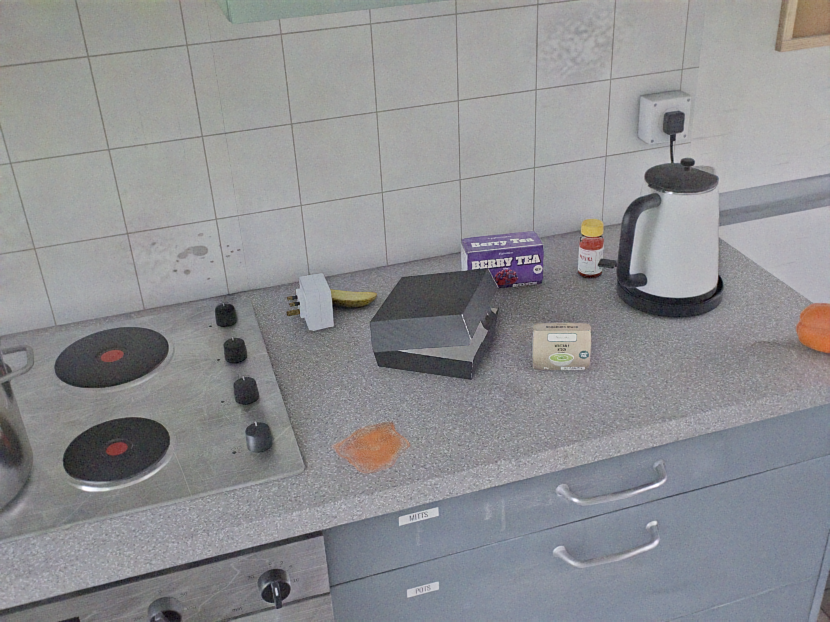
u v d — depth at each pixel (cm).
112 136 148.9
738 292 161.0
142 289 162.7
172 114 150.1
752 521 153.1
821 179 196.8
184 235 160.4
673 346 147.0
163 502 119.2
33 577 109.9
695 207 147.3
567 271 170.5
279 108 155.0
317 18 150.0
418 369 143.2
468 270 149.2
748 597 162.9
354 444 128.8
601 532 143.0
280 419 133.6
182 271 163.4
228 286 167.5
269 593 119.3
